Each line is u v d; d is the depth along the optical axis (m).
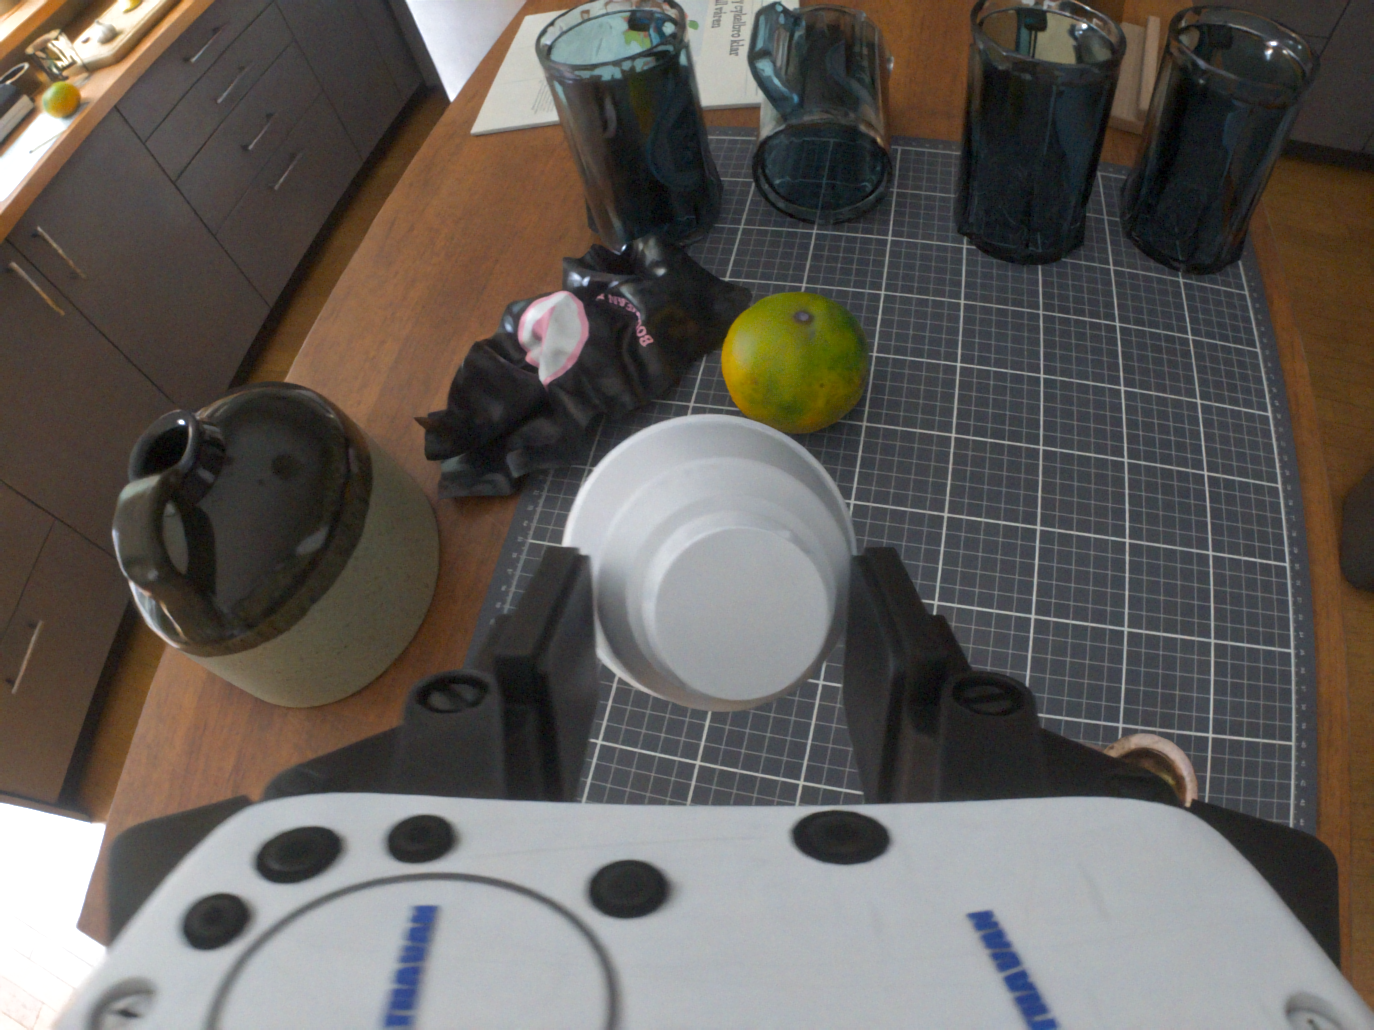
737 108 0.605
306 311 2.133
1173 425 0.420
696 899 0.056
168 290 1.650
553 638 0.110
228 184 1.757
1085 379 0.443
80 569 1.513
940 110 0.572
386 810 0.067
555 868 0.060
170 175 1.567
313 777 0.087
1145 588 0.383
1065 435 0.429
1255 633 0.360
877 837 0.063
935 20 0.636
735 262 0.522
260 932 0.050
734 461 0.141
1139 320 0.455
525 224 0.578
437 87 2.580
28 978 1.373
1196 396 0.426
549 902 0.055
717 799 0.374
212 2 1.489
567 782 0.116
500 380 0.462
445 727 0.092
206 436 0.342
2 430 1.272
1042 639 0.381
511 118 0.641
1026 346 0.459
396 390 0.524
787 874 0.059
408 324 0.551
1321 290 1.646
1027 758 0.084
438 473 0.487
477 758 0.086
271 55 1.765
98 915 0.387
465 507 0.473
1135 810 0.064
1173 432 0.418
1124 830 0.062
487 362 0.457
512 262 0.561
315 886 0.056
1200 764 0.338
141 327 1.593
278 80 1.819
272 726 0.428
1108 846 0.059
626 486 0.151
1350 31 1.461
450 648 0.433
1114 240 0.487
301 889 0.056
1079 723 0.360
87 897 0.393
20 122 1.351
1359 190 1.777
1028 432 0.433
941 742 0.087
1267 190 1.818
